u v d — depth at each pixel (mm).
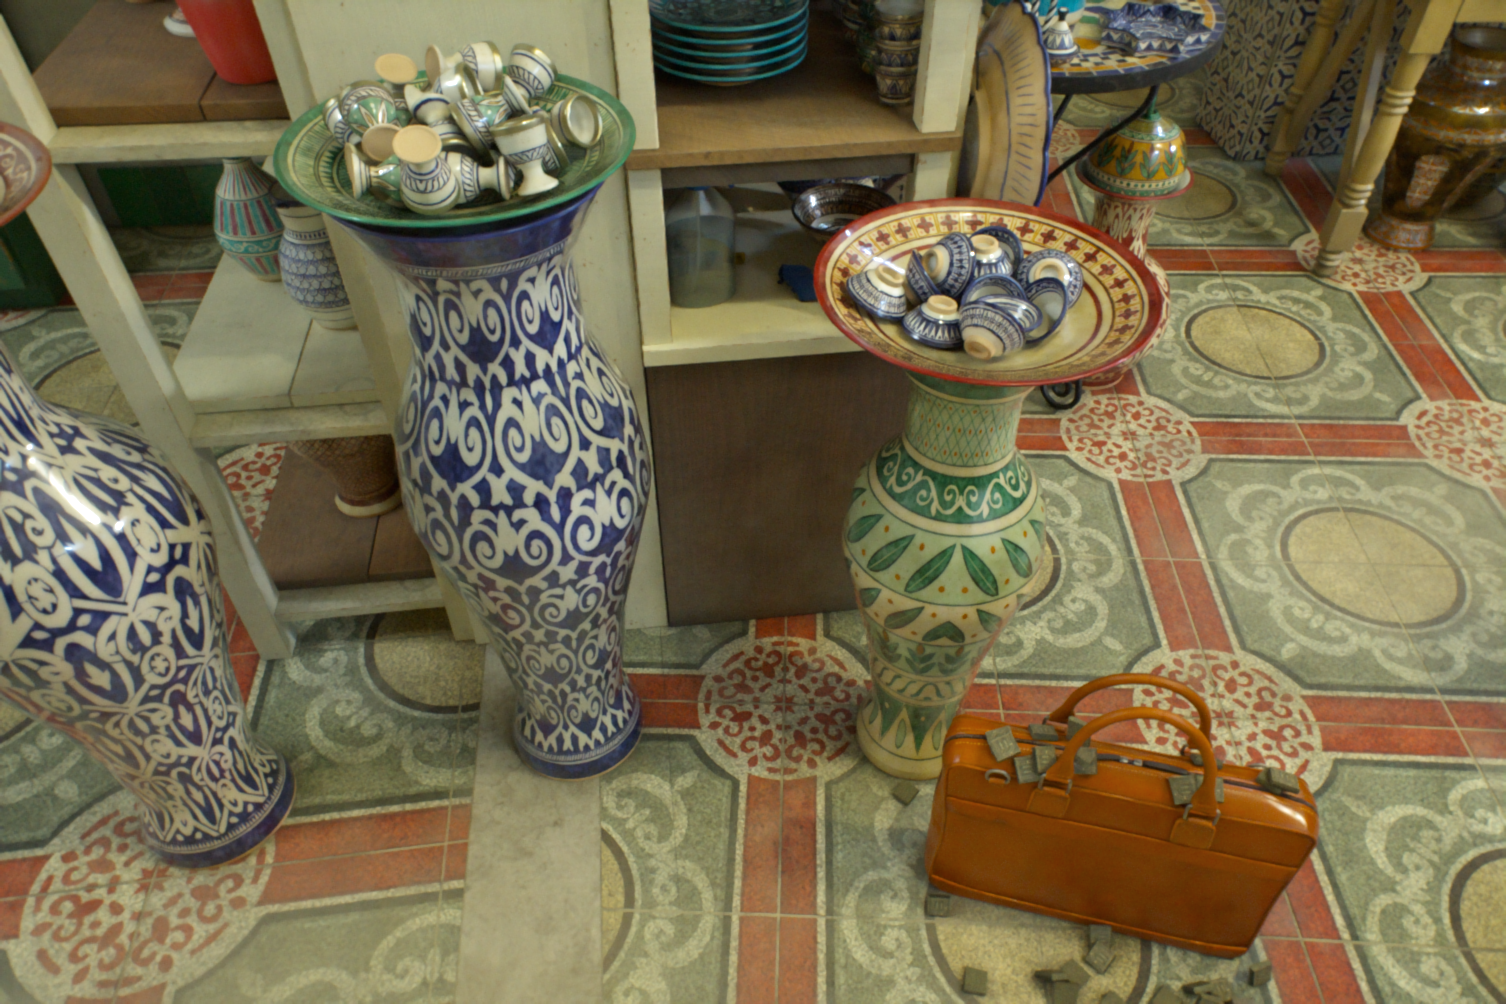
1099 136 1800
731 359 1371
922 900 1410
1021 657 1701
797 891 1419
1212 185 2836
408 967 1351
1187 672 1680
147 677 1174
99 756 1271
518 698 1521
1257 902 1265
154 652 1156
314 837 1480
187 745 1303
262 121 1186
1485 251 2582
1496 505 1952
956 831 1320
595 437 1130
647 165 1180
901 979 1337
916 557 1194
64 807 1518
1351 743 1588
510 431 1083
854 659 1698
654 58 1302
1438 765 1562
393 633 1739
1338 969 1351
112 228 2677
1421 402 2169
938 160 1232
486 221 871
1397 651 1711
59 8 2345
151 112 1167
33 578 1033
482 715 1623
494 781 1541
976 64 1234
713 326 1386
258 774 1452
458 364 1048
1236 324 2372
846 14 1362
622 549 1243
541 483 1108
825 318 1399
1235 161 2931
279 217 1564
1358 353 2290
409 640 1729
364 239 931
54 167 1152
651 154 1172
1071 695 1208
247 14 1145
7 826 1498
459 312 1006
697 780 1540
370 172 909
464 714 1624
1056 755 1221
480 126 925
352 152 926
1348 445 2074
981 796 1259
